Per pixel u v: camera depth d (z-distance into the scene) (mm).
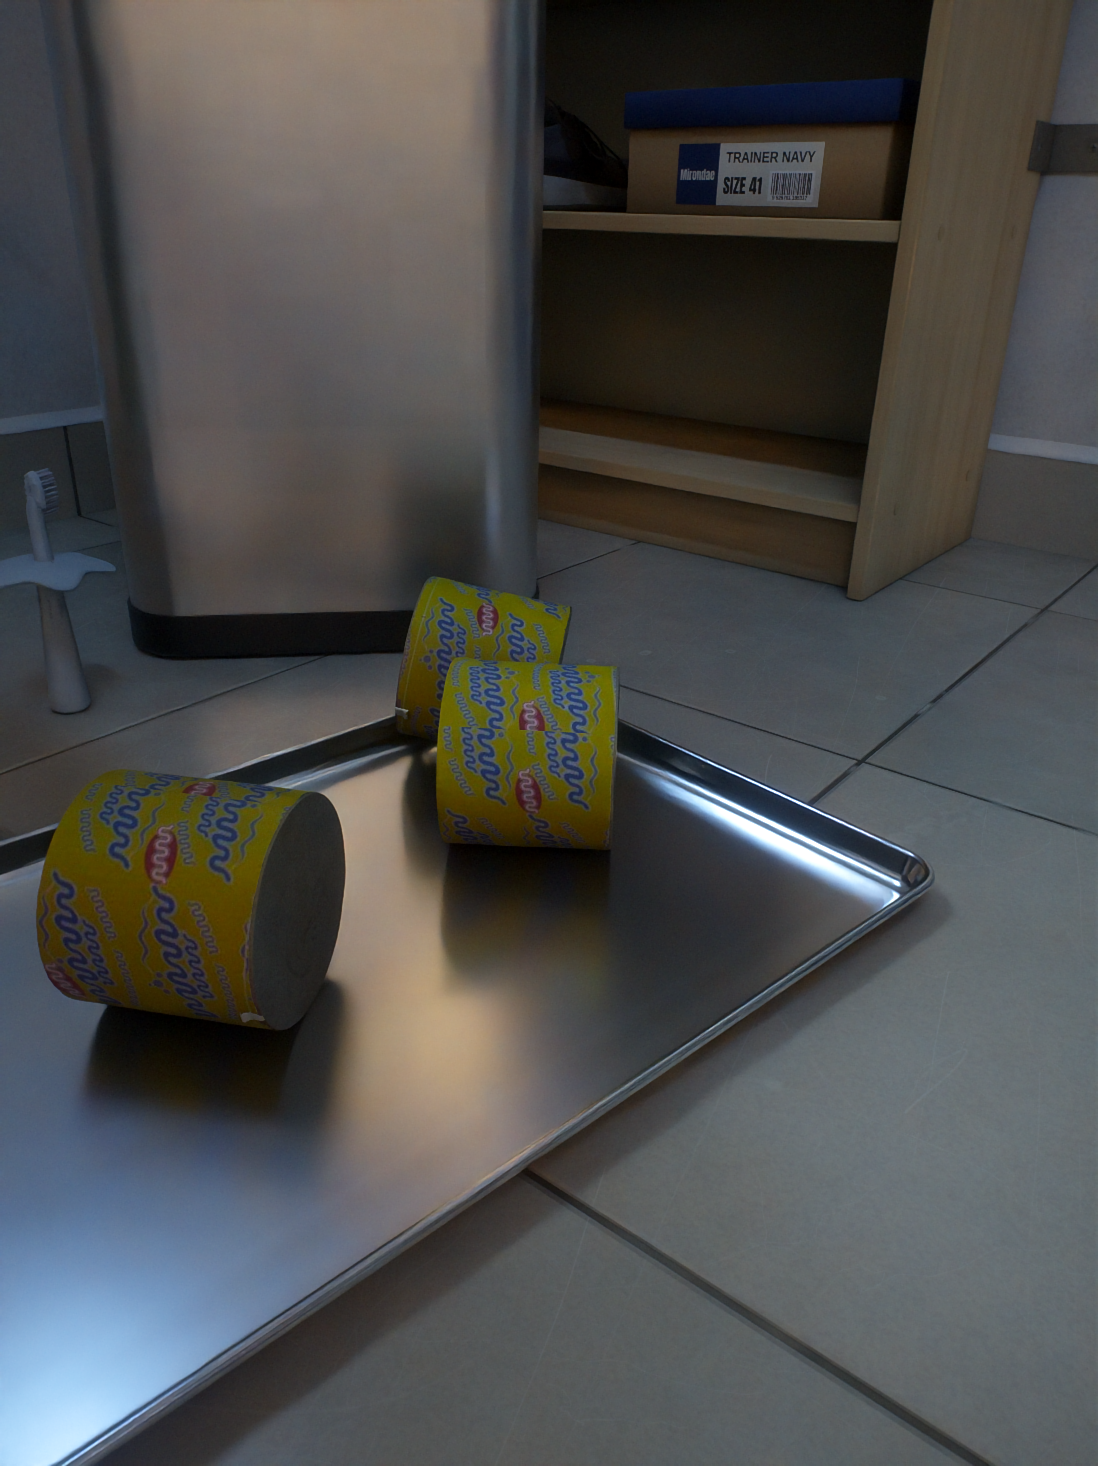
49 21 674
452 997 492
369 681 816
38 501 695
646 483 1144
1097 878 594
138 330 740
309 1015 479
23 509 1167
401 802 651
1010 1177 408
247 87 689
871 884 582
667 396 1382
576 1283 364
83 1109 427
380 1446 315
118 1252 370
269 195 716
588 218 1054
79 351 1176
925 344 951
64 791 656
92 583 1008
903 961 524
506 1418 323
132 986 434
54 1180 396
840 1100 441
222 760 696
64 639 733
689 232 995
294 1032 469
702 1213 390
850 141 917
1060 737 754
